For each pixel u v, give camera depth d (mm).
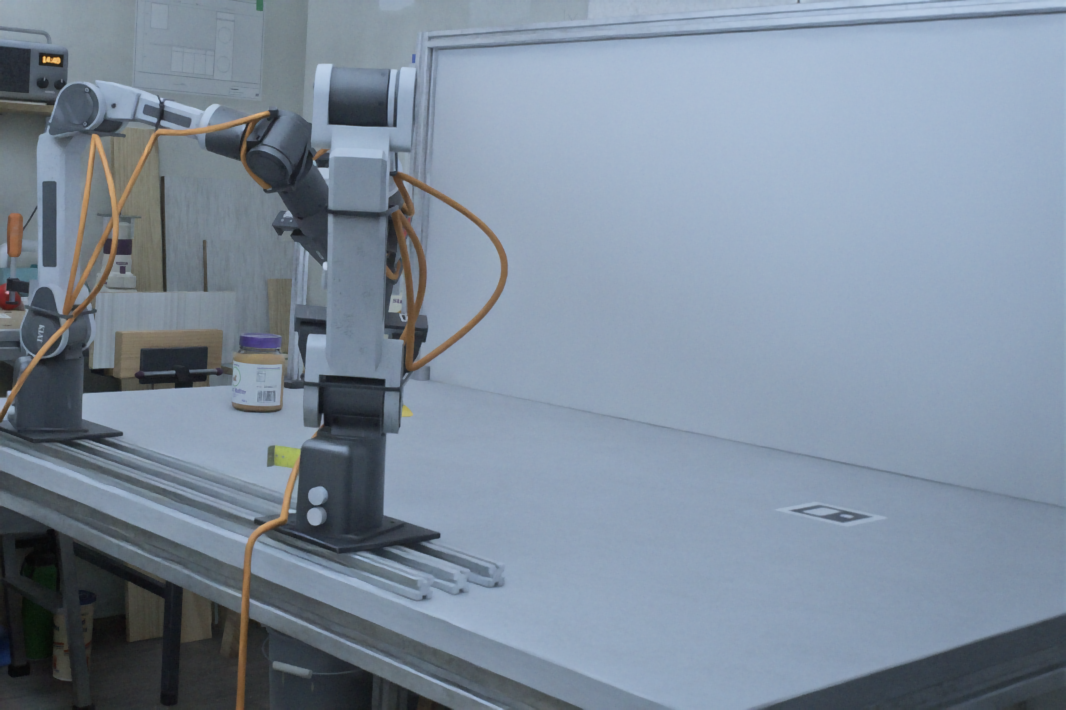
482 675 1181
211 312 3233
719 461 2010
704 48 2236
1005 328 1869
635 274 2339
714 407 2219
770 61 2144
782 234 2127
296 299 2522
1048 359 1827
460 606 1240
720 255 2212
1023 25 1853
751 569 1418
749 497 1771
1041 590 1395
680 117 2271
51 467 1735
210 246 4020
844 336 2048
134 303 3110
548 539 1499
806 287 2096
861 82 2029
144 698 3384
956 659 1201
